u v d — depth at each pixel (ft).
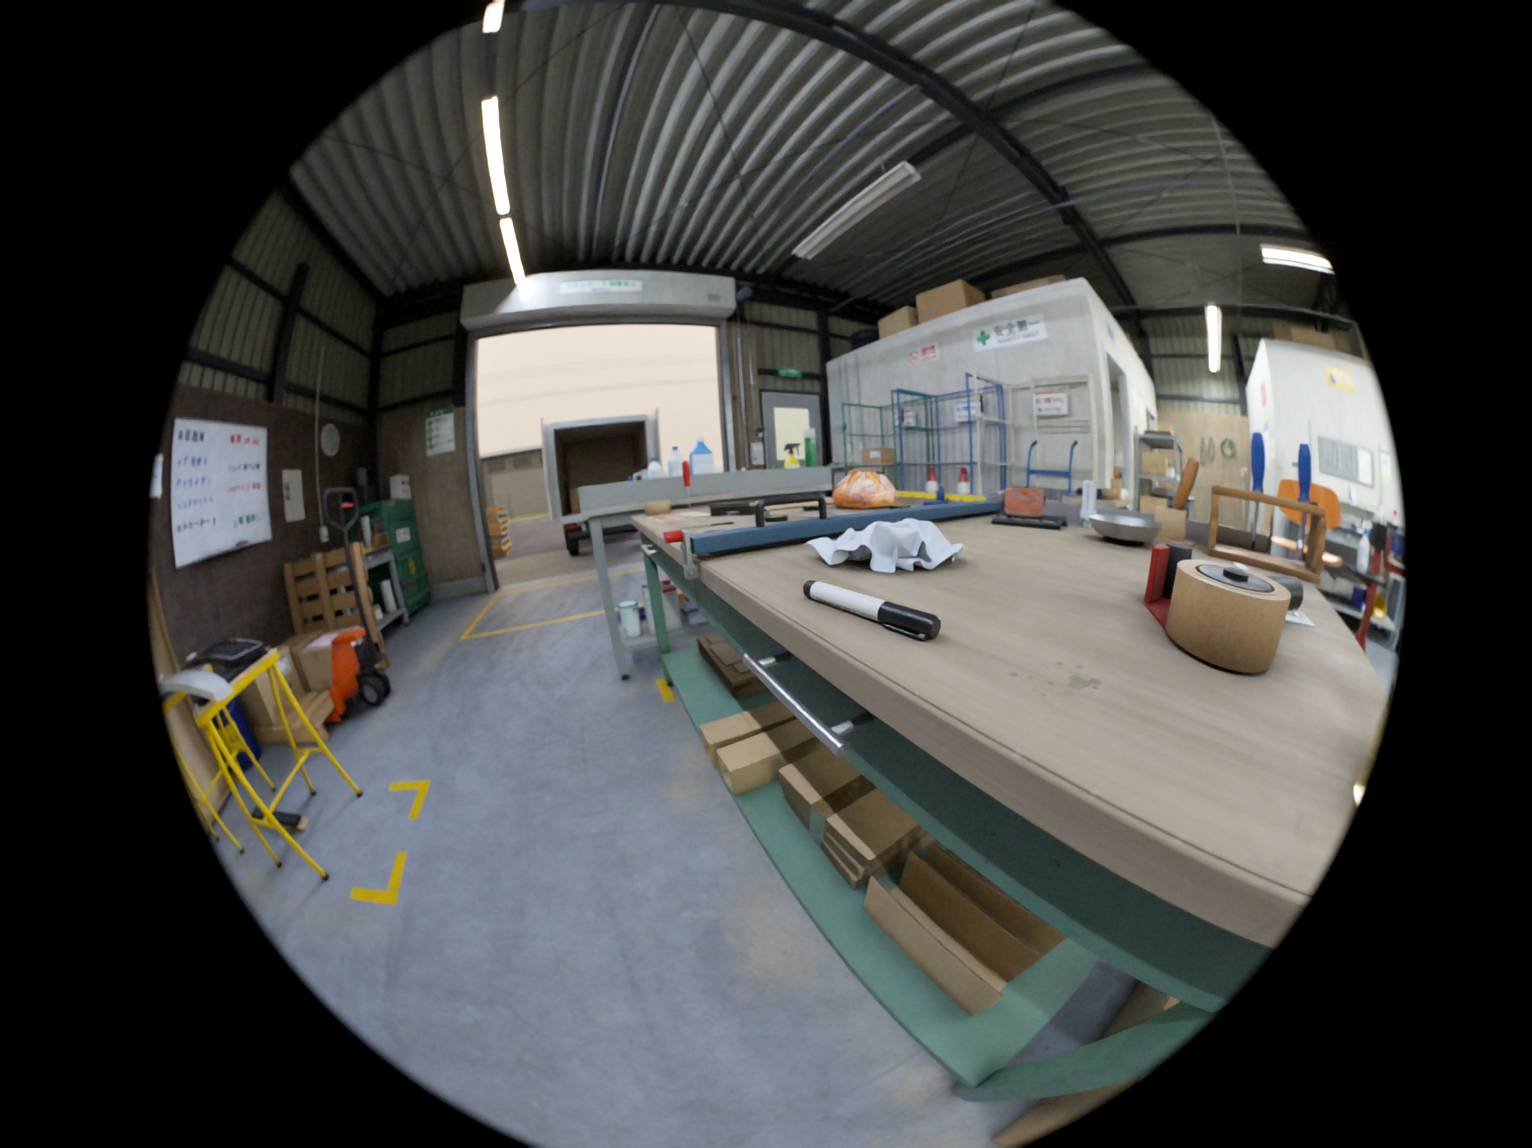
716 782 3.458
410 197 3.131
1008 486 9.514
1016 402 8.603
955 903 1.263
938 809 0.671
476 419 10.195
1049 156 4.062
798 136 5.444
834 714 1.026
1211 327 4.862
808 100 4.155
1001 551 1.543
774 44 2.216
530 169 4.707
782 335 15.205
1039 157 4.312
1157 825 0.206
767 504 1.881
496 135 2.337
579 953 1.466
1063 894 0.363
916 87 2.626
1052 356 7.178
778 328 15.037
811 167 6.917
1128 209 4.484
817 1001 1.259
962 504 2.586
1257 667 0.305
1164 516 1.494
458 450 9.849
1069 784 0.330
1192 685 0.394
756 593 1.203
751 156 6.293
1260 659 0.300
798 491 6.297
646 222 9.024
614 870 2.307
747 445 15.059
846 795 2.133
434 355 8.757
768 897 2.144
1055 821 0.335
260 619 2.456
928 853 1.618
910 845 1.846
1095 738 0.383
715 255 12.030
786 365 15.608
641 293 10.482
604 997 1.155
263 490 2.598
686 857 2.524
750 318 14.402
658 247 10.745
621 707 4.826
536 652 6.563
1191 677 0.415
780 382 15.654
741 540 1.800
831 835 1.931
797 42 2.187
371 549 6.377
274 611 2.996
